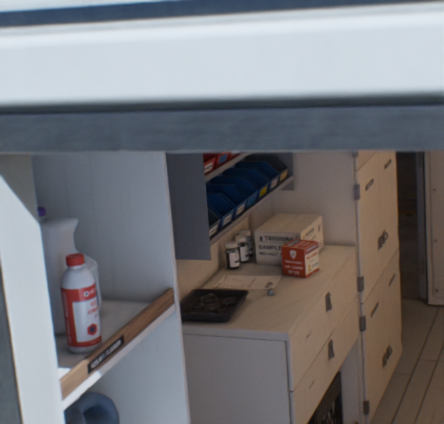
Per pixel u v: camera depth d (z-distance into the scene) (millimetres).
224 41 1039
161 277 2086
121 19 1107
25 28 1157
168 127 1108
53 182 2123
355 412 3851
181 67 1064
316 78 1013
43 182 2132
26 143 1183
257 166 3592
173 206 2909
